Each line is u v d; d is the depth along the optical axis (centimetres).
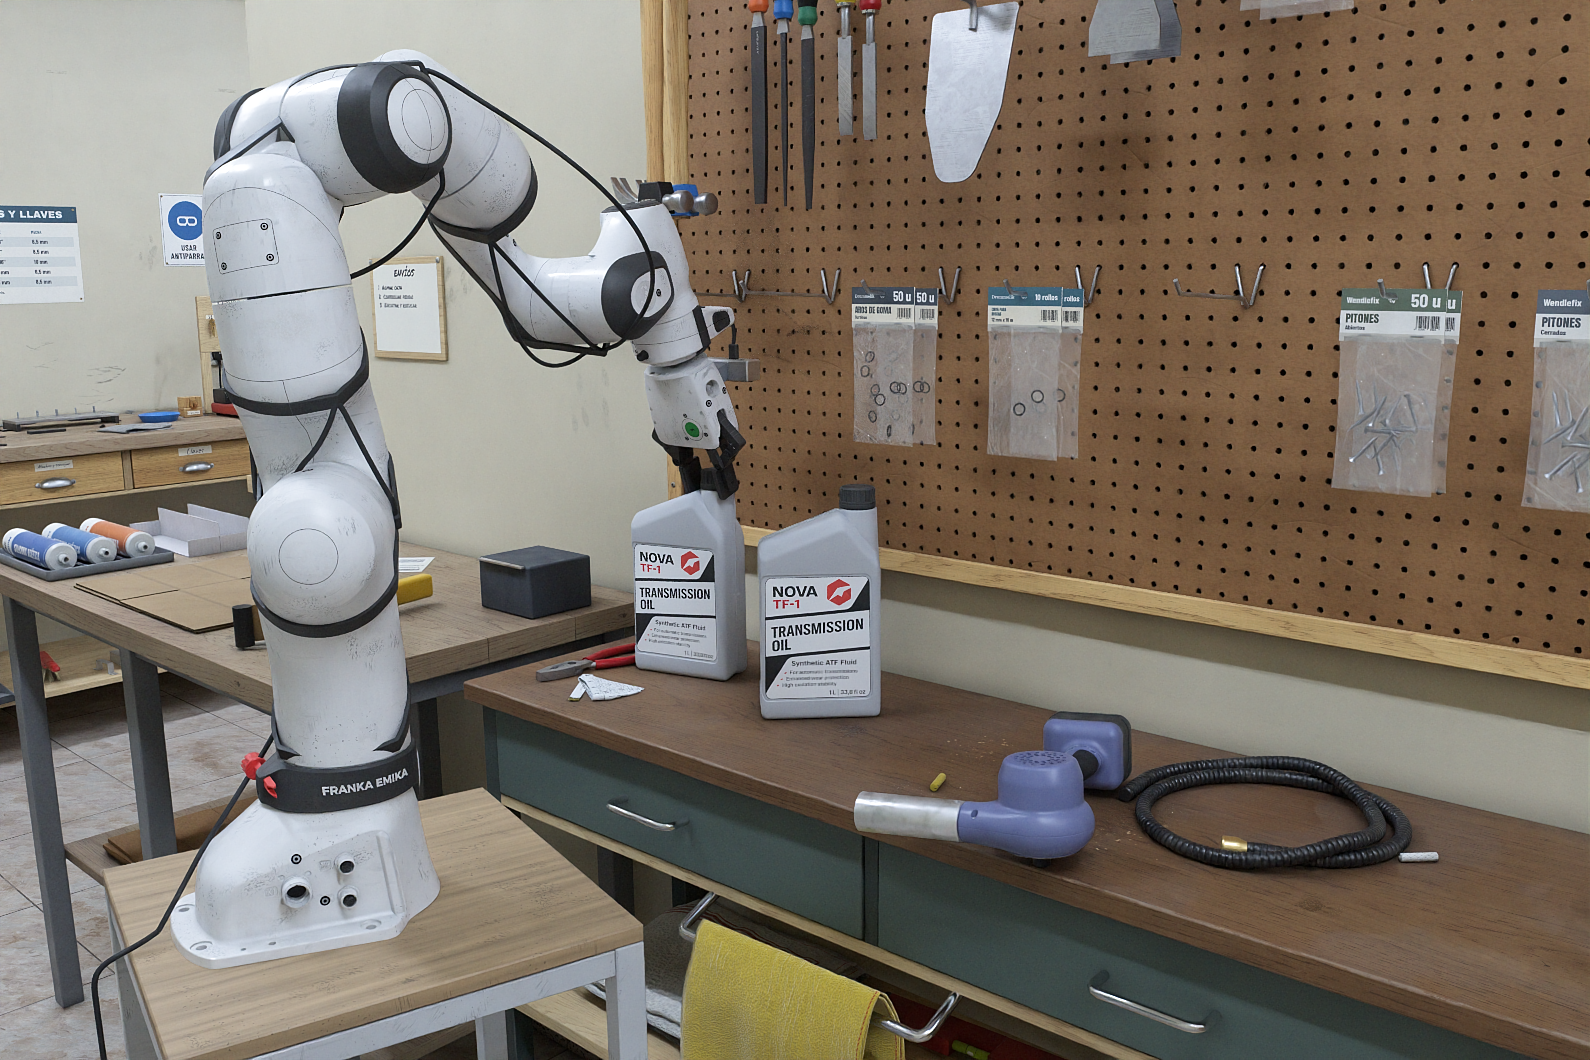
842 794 129.9
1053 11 139.1
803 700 151.3
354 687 108.8
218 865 108.3
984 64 132.2
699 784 142.9
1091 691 151.0
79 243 421.2
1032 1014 118.0
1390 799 126.7
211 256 102.7
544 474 212.2
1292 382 128.1
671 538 166.0
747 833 139.0
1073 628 151.4
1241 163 128.3
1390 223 119.9
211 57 445.4
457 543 231.3
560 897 117.2
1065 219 141.8
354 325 107.5
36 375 416.3
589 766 155.4
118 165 427.3
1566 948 97.8
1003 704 156.7
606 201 193.3
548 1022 168.2
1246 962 101.2
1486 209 114.4
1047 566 149.6
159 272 441.4
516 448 216.1
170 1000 100.0
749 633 186.4
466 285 218.9
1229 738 140.5
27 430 390.4
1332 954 97.8
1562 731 118.5
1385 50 117.9
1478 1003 90.6
